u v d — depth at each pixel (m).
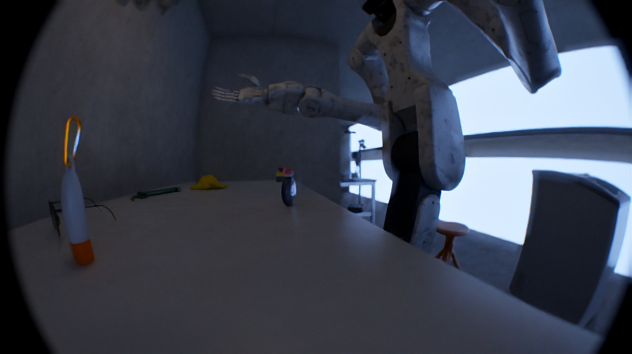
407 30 0.350
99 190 0.361
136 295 0.069
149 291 0.079
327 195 1.894
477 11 0.182
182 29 0.795
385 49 0.443
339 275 0.137
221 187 0.698
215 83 1.482
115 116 0.427
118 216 0.211
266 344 0.067
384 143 0.515
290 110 0.586
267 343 0.068
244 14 1.160
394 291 0.111
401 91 0.433
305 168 1.810
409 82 0.398
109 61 0.288
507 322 0.050
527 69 0.133
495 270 1.099
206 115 1.493
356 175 3.103
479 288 0.090
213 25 1.196
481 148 3.550
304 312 0.094
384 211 3.676
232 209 0.354
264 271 0.139
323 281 0.129
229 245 0.183
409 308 0.091
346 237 0.220
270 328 0.079
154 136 0.791
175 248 0.154
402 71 0.409
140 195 0.419
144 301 0.068
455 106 0.373
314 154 1.824
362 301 0.104
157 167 0.848
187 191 0.597
